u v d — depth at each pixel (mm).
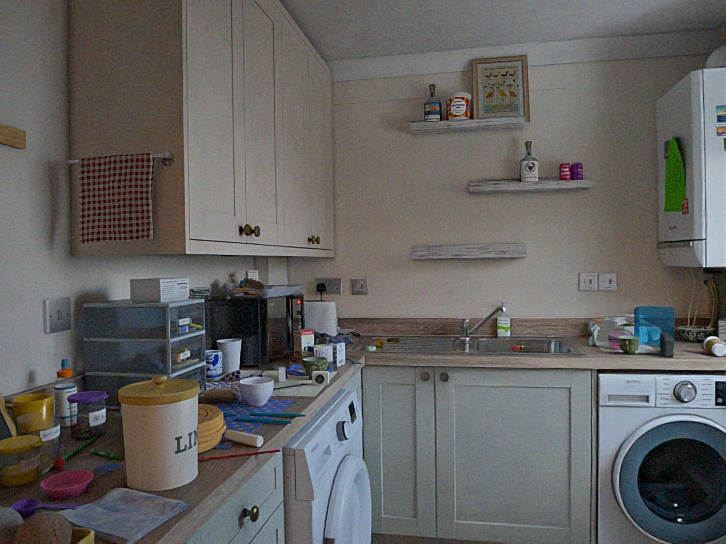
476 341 2534
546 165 2618
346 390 1853
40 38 1306
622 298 2563
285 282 2854
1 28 1191
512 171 2650
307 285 2869
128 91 1367
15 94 1232
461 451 2142
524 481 2096
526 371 2079
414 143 2741
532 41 2525
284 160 2079
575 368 2049
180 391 909
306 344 2125
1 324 1189
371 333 2787
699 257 2066
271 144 1952
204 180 1451
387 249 2781
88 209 1336
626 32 2424
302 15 2223
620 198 2555
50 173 1340
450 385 2138
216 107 1525
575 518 2055
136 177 1310
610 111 2554
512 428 2101
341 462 1588
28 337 1265
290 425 1274
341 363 1978
